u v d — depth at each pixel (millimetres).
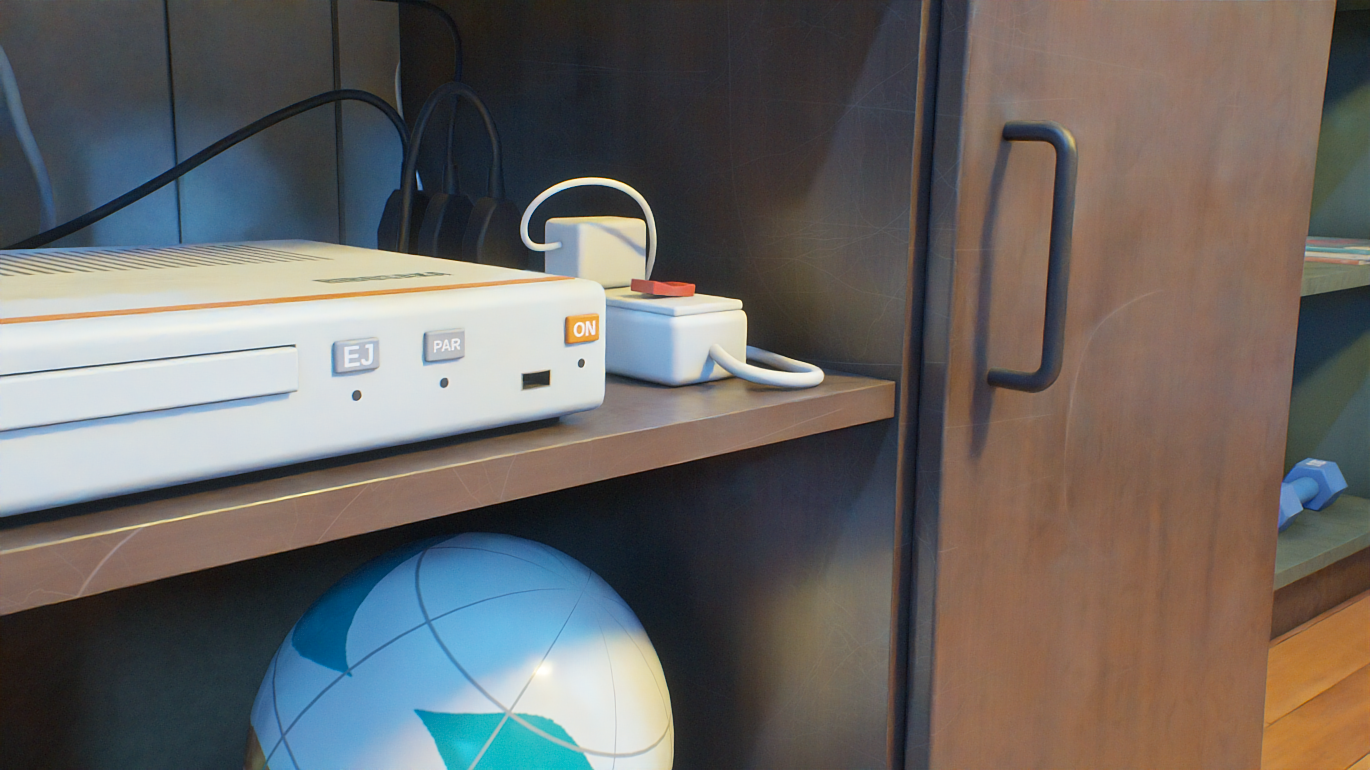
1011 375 673
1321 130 1738
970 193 650
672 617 800
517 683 648
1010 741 744
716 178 738
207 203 904
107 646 848
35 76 825
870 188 666
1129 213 759
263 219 932
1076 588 774
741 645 762
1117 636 816
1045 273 707
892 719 697
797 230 702
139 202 875
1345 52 1712
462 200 778
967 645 702
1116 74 728
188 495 441
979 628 708
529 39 838
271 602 919
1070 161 641
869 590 693
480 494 496
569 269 679
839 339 689
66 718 837
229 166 911
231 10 900
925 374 668
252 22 910
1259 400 911
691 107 746
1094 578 787
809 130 689
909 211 651
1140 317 784
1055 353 656
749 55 713
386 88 984
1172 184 788
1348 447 1754
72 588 399
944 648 687
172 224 890
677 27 748
